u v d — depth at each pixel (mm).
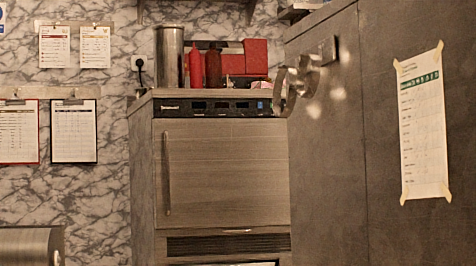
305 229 2594
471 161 1699
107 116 4528
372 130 2145
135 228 4344
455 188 1759
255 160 3961
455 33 1754
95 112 4480
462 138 1732
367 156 2173
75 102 4452
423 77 1887
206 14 4713
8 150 4351
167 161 3807
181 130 3891
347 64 2290
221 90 3941
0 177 4362
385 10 2067
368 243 2170
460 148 1740
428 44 1865
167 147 3813
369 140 2162
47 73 4472
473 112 1691
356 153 2238
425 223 1882
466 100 1716
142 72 4596
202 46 4512
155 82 4008
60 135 4423
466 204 1716
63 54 4467
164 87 3974
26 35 4463
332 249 2392
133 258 4414
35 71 4458
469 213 1705
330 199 2407
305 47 2588
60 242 3832
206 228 3916
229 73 4323
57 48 4463
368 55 2163
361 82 2207
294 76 2550
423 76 1887
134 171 4357
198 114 3917
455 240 1757
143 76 4595
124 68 4574
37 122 4401
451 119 1774
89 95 4509
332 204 2393
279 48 4796
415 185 1926
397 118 2013
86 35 4506
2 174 4366
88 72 4526
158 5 4652
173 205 3849
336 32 2359
